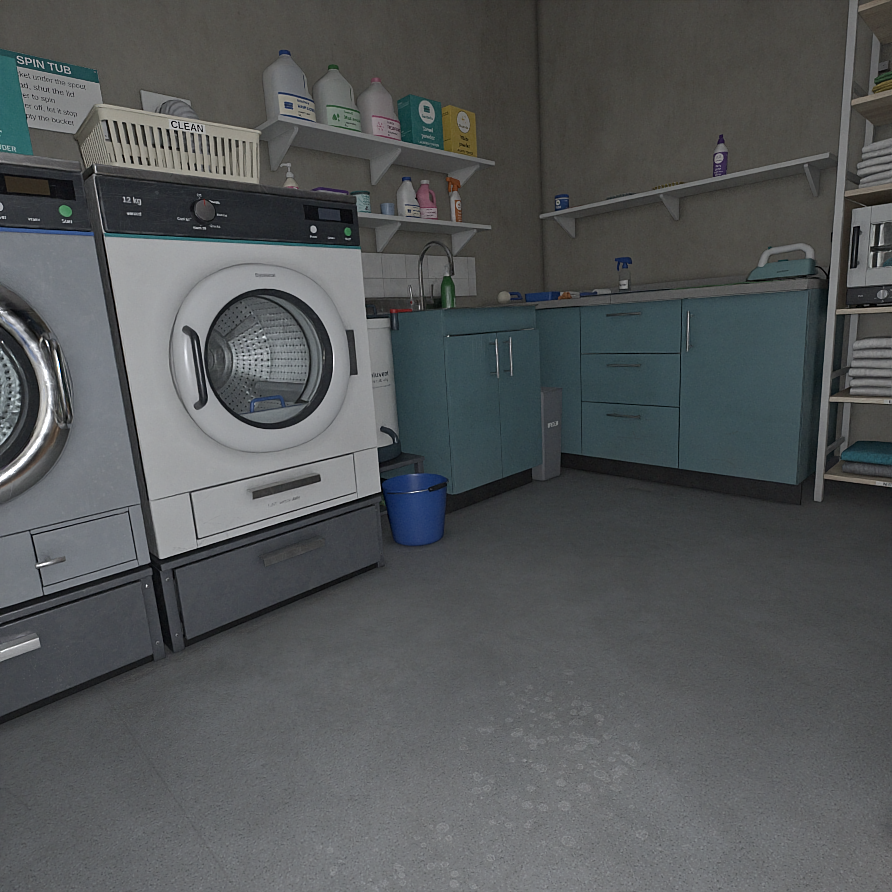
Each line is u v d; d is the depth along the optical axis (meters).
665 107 2.955
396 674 1.395
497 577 1.884
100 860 0.943
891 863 0.856
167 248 1.412
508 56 3.237
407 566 2.013
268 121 2.147
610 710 1.222
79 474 1.331
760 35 2.608
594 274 3.413
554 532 2.243
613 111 3.152
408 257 2.879
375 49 2.631
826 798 0.974
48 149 1.833
